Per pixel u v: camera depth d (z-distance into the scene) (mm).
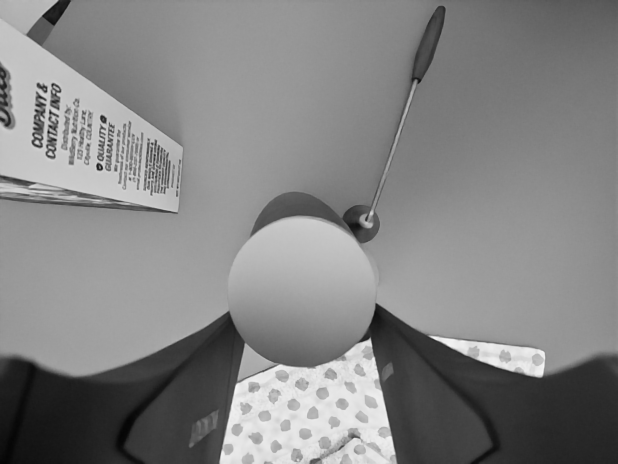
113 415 54
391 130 292
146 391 64
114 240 297
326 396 286
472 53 291
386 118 292
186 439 83
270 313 112
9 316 299
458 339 287
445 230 289
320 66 294
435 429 79
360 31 294
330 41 294
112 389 53
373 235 281
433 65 292
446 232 289
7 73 130
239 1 297
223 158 296
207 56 297
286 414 287
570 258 286
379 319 128
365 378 270
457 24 291
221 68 297
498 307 287
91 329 297
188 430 84
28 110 140
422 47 276
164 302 295
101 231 298
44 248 299
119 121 202
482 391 60
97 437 50
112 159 198
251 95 296
